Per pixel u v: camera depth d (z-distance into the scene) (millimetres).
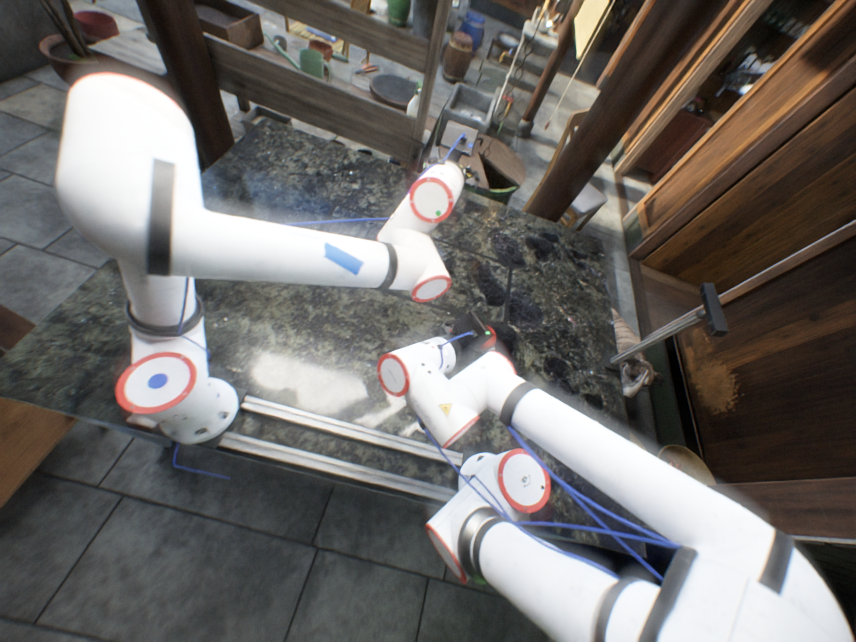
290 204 1181
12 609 1067
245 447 732
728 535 314
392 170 1438
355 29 1368
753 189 2256
